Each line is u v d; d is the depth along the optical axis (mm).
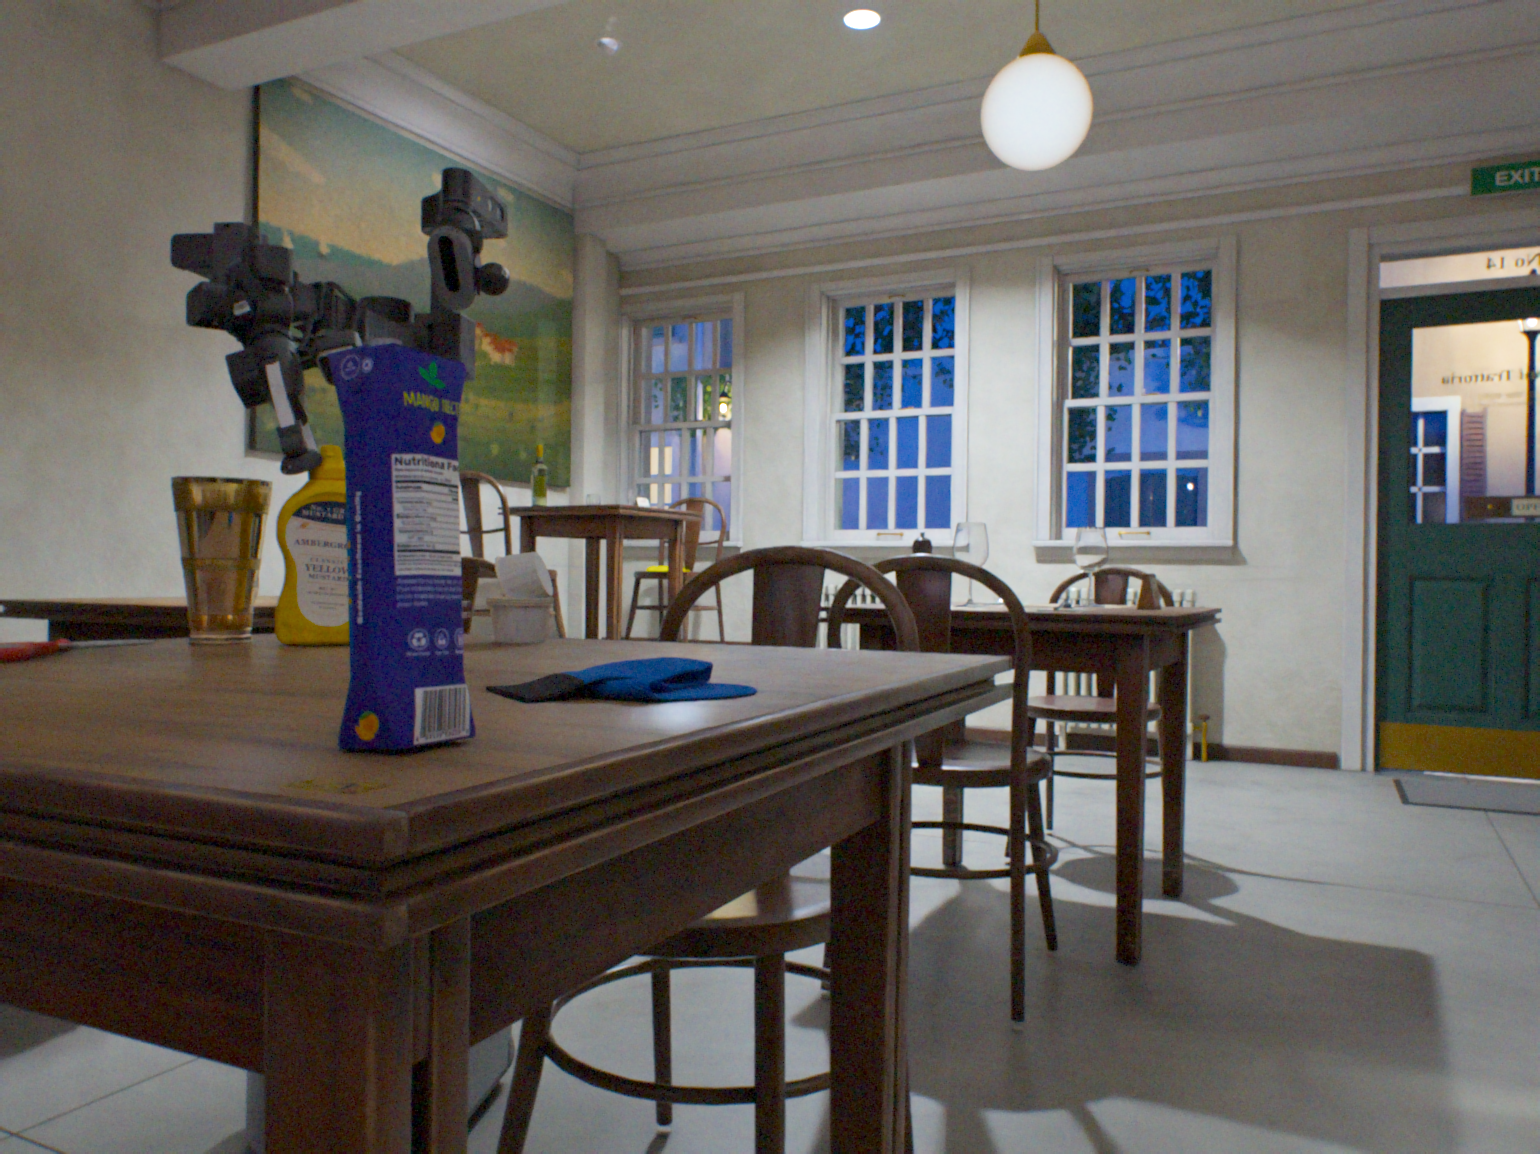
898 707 809
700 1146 1648
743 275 6373
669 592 5570
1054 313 5612
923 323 6084
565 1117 1731
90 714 561
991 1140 1676
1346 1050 2014
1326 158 5033
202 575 1081
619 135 5837
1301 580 5105
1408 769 4947
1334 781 4730
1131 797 2438
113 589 4019
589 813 454
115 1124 1692
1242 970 2421
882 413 6124
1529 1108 1800
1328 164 5045
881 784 975
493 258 5708
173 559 4223
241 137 4459
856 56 4917
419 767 422
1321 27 4516
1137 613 2450
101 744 467
